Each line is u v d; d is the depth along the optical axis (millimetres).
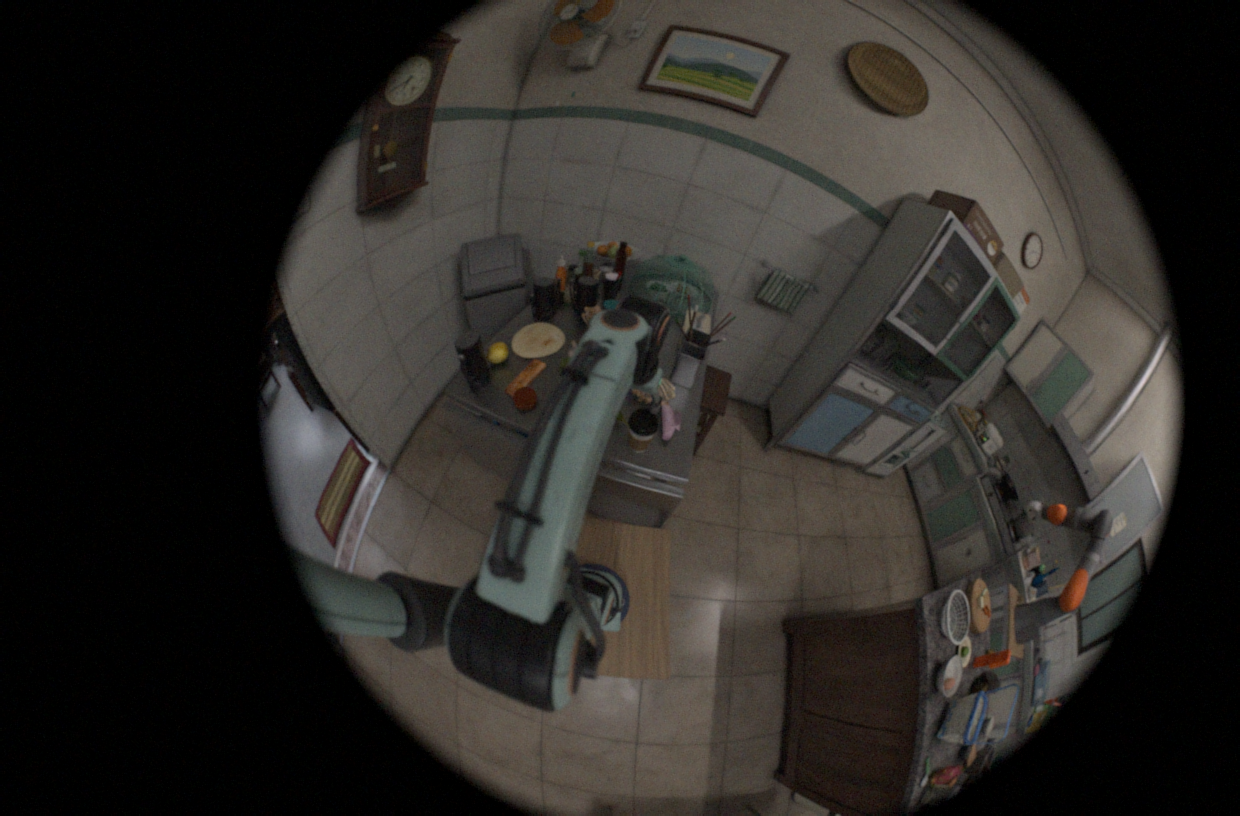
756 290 1375
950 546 1381
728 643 851
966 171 635
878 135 679
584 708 422
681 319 1045
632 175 940
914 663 347
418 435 795
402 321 579
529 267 1259
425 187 368
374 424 476
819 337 1477
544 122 637
